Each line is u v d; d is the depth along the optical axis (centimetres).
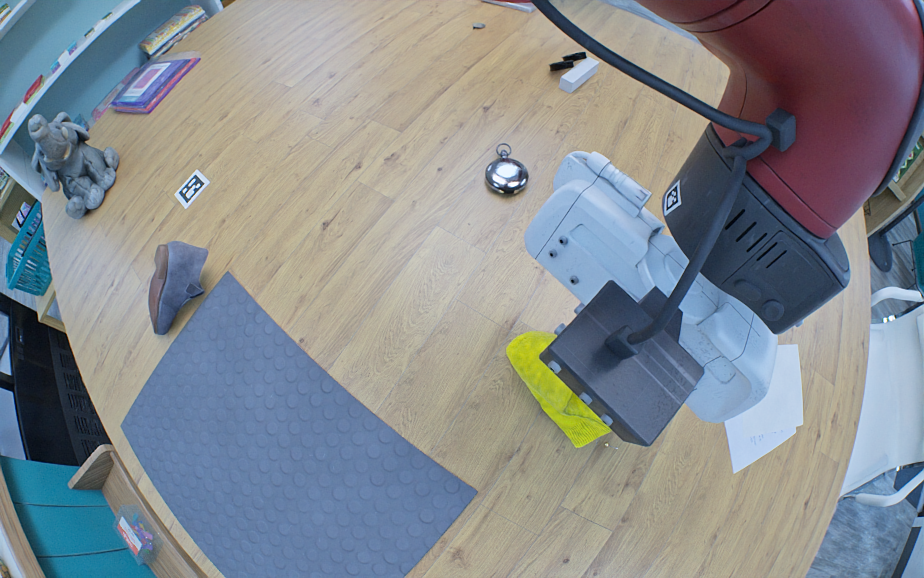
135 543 27.4
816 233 9.5
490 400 33.5
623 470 29.4
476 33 60.6
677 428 30.6
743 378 15.8
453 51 57.8
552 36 59.8
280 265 40.8
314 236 42.3
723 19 5.9
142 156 53.4
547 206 22.4
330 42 62.6
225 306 38.4
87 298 40.0
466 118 49.7
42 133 27.9
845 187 7.5
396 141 48.3
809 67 5.6
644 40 60.4
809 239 9.7
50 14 42.6
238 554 25.5
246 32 71.1
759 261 11.7
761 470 26.8
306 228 42.8
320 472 30.4
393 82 54.4
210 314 38.0
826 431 26.7
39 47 46.1
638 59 56.8
